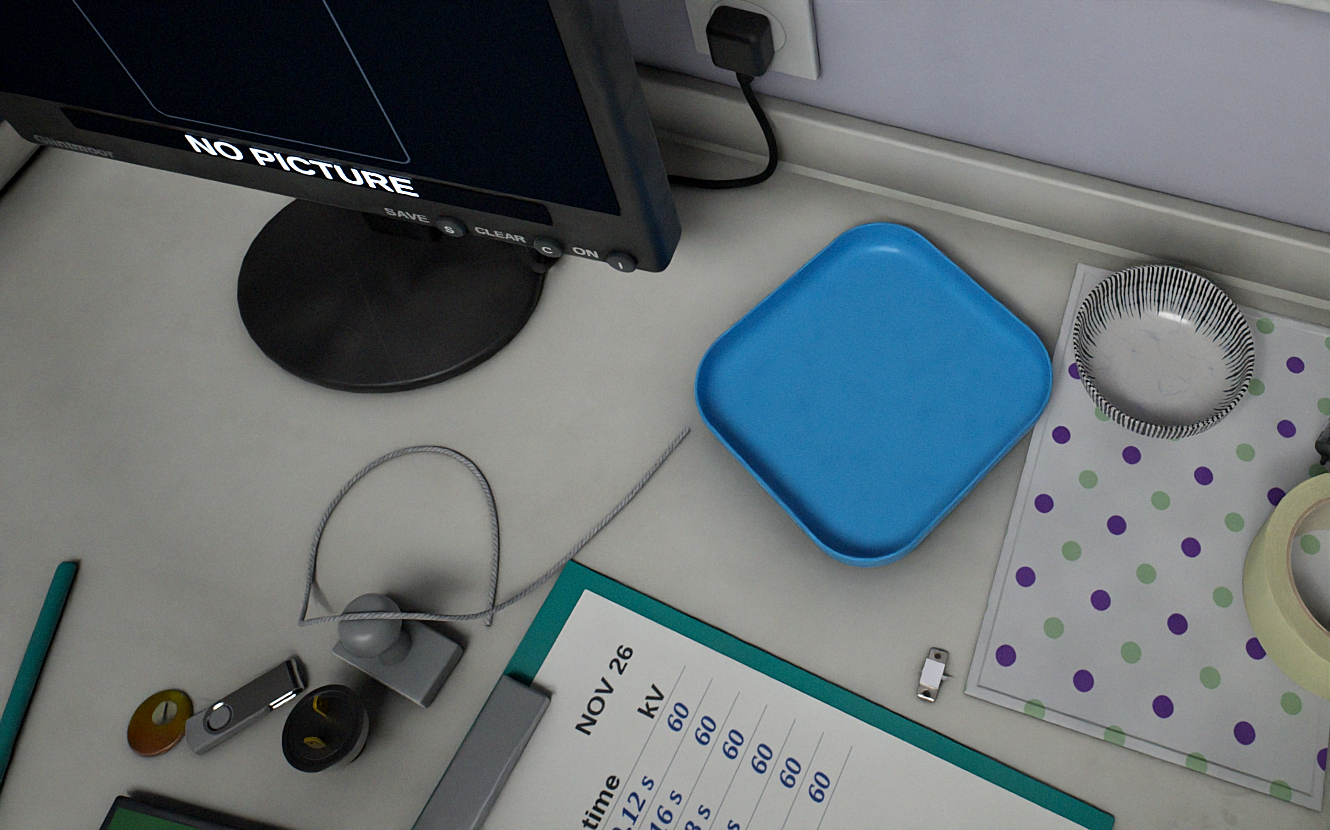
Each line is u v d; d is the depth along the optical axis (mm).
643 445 794
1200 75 743
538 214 728
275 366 830
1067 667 710
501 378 823
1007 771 677
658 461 785
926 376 819
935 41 793
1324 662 663
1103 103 788
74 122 776
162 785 680
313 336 829
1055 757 684
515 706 691
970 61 797
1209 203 831
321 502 774
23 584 746
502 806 669
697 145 934
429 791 677
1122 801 671
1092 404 806
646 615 728
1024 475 778
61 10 680
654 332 842
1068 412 803
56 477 785
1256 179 798
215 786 680
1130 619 725
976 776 676
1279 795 670
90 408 813
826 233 888
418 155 708
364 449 794
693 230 890
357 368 816
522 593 727
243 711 694
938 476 778
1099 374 808
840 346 832
